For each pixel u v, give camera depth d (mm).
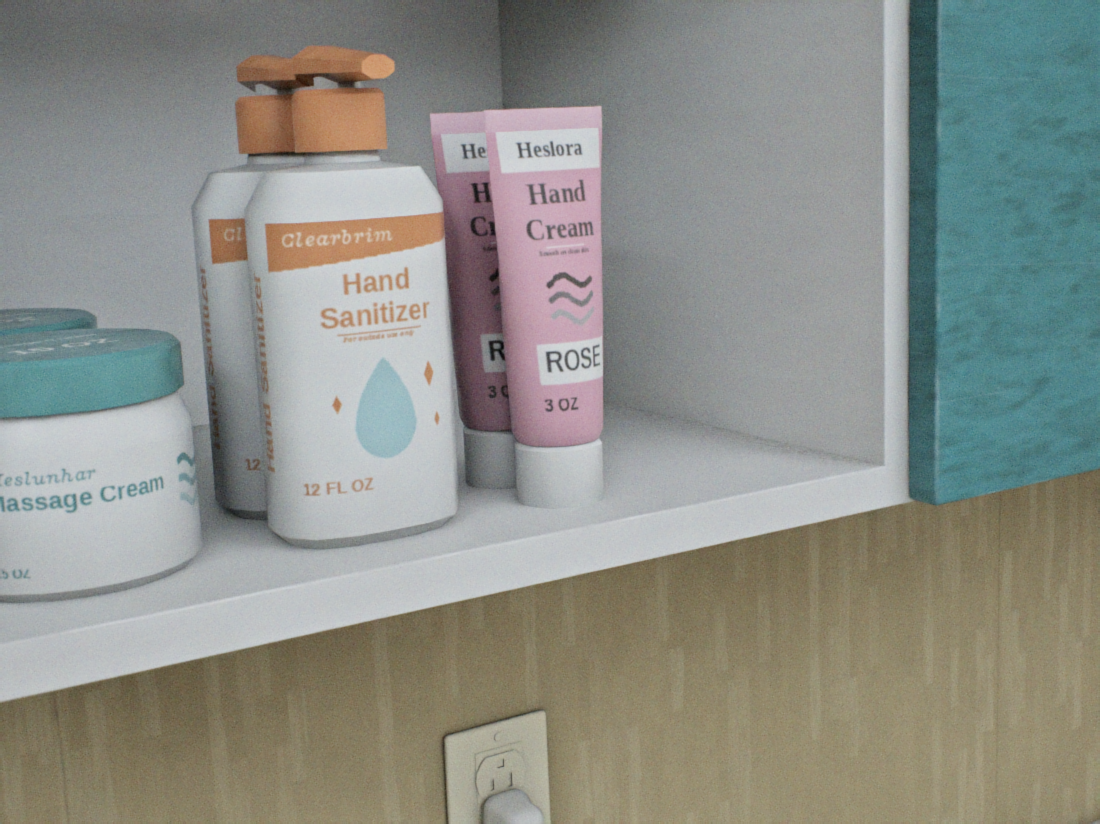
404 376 536
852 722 1077
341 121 520
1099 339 662
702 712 1003
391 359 532
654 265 750
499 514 577
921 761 1120
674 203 730
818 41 630
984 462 634
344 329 522
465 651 900
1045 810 1202
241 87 774
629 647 964
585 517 567
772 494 599
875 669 1082
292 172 517
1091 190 646
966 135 603
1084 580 1189
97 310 751
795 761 1053
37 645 456
